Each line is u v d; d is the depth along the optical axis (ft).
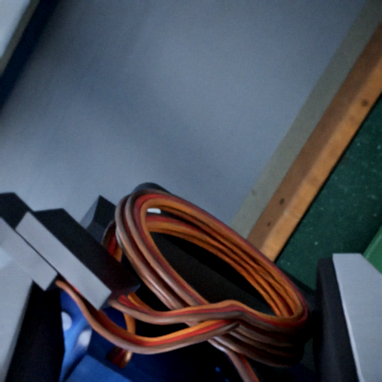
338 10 1.741
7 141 2.937
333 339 0.353
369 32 1.311
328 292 0.380
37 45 3.013
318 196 1.246
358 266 0.393
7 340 0.346
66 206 2.418
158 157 2.108
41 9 3.098
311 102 1.364
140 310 0.358
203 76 2.068
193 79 2.101
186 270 0.437
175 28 2.260
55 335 0.401
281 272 0.435
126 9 2.536
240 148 1.848
